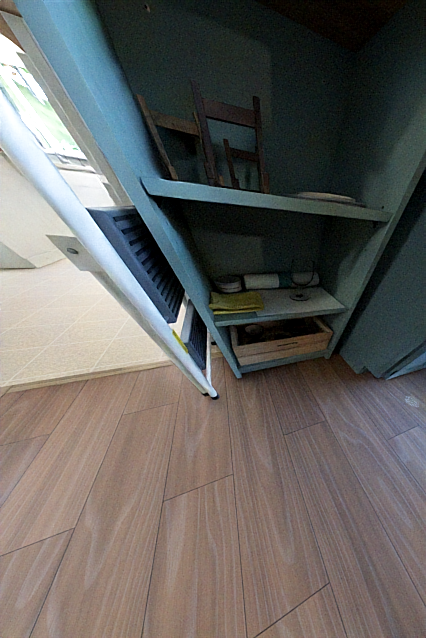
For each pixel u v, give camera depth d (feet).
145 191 0.664
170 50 0.835
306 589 1.022
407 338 1.523
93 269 0.648
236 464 1.483
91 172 6.946
